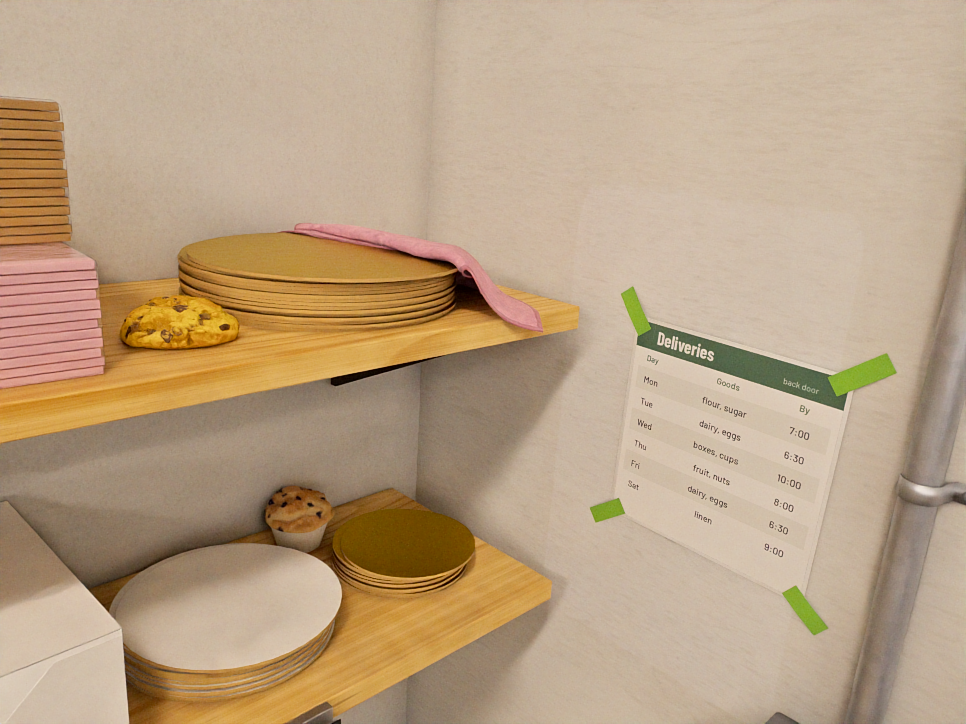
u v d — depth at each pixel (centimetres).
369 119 91.8
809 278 67.4
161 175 76.7
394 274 65.1
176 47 74.8
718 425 75.6
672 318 77.7
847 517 68.2
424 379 107.4
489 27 89.0
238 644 68.6
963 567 62.2
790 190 67.4
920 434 59.9
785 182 67.6
